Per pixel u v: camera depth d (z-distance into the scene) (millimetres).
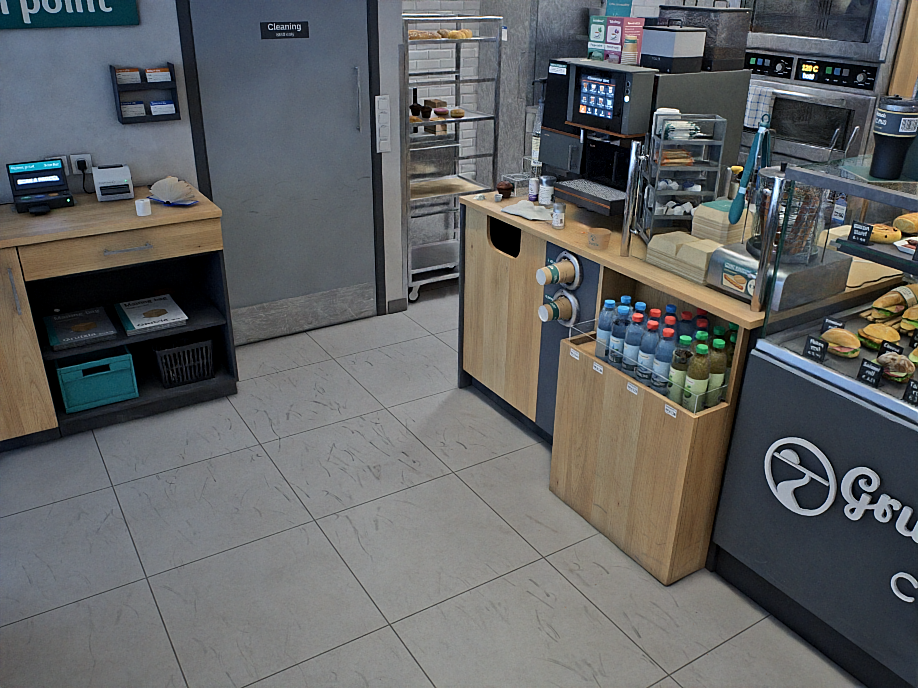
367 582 2576
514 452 3297
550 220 3095
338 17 3801
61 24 3180
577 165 3170
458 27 4693
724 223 2532
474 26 6466
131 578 2568
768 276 2257
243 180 3854
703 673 2253
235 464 3181
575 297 2890
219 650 2302
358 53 3924
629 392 2518
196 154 3681
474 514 2913
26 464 3149
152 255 3190
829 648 2293
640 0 5828
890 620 2047
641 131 2802
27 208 3183
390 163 4254
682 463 2379
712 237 2580
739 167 2773
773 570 2362
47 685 2169
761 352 2241
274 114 3813
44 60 3207
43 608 2435
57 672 2211
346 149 4086
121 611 2433
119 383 3375
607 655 2311
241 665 2253
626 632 2394
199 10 3455
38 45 3175
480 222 3339
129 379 3392
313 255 4213
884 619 2062
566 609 2480
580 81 2908
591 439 2747
